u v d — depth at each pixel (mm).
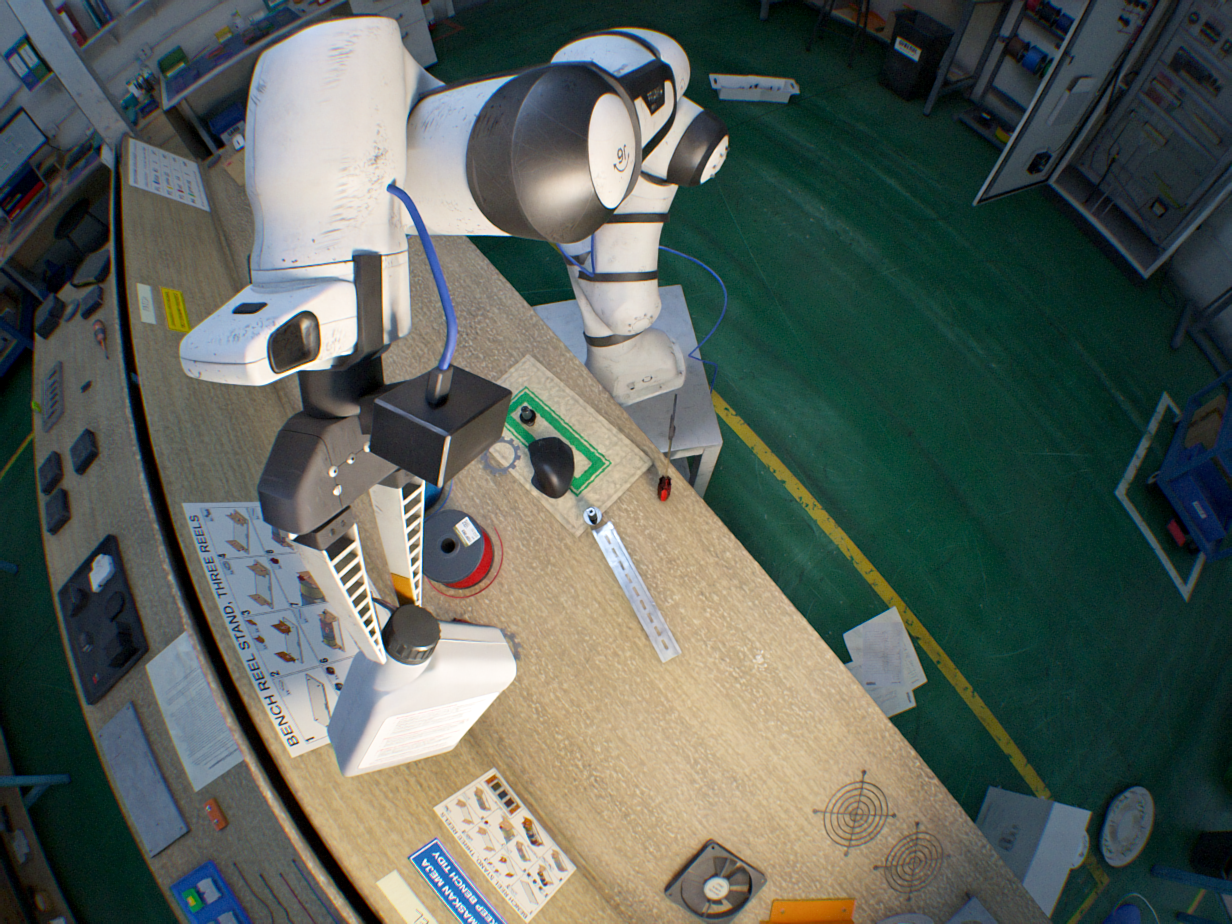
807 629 876
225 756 792
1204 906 1072
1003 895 685
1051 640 1589
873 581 1687
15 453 1925
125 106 1815
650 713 837
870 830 756
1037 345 1999
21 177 1476
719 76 2500
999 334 2013
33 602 1642
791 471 1817
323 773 563
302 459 254
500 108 223
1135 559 1669
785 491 1794
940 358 1967
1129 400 1914
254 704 556
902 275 2106
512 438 992
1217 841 1108
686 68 462
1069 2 1628
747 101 2528
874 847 745
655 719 834
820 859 744
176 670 843
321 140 191
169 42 1848
